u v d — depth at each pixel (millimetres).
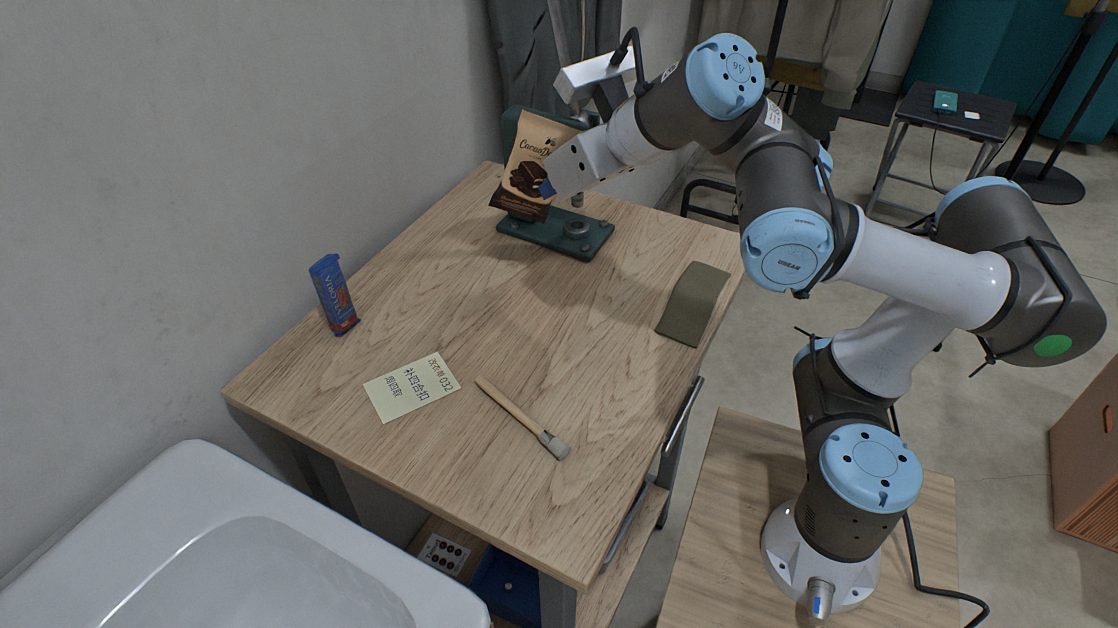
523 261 958
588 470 700
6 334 573
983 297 474
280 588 731
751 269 461
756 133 520
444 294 906
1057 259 492
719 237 996
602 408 760
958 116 2070
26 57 520
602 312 878
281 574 725
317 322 868
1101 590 1436
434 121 1029
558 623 802
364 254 980
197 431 802
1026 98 2857
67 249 596
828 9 1757
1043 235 514
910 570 744
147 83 612
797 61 1945
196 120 668
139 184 636
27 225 560
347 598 686
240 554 704
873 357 657
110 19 566
